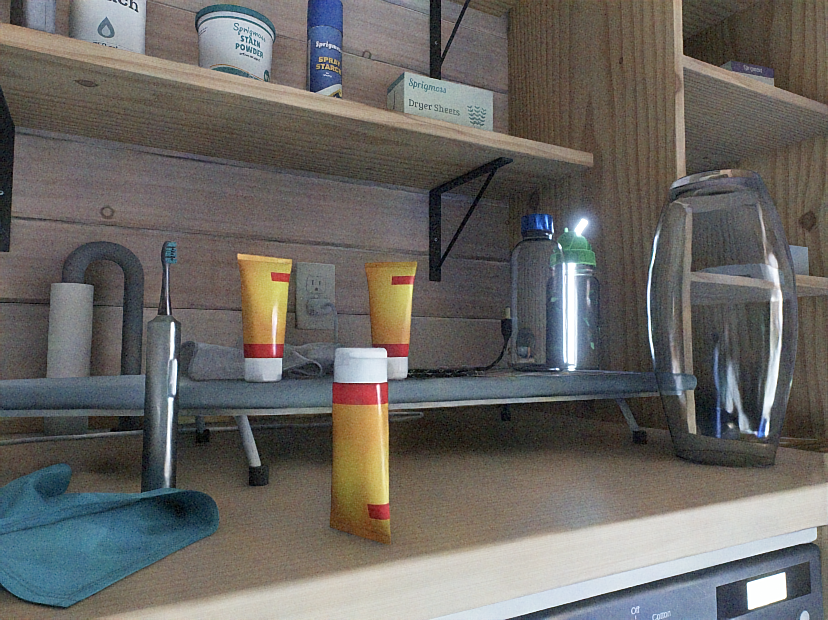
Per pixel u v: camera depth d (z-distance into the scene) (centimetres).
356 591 30.3
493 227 120.8
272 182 99.4
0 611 25.8
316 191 103.0
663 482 50.9
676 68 88.6
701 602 53.4
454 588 33.0
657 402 88.9
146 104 74.5
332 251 103.8
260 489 47.7
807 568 61.2
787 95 102.8
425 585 32.2
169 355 43.4
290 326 99.3
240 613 27.6
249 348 52.0
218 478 51.8
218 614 27.1
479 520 39.2
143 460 42.8
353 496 35.1
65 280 79.0
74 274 79.2
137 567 30.4
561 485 49.5
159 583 28.7
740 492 47.6
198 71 69.2
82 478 51.8
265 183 98.8
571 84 107.7
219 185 95.2
